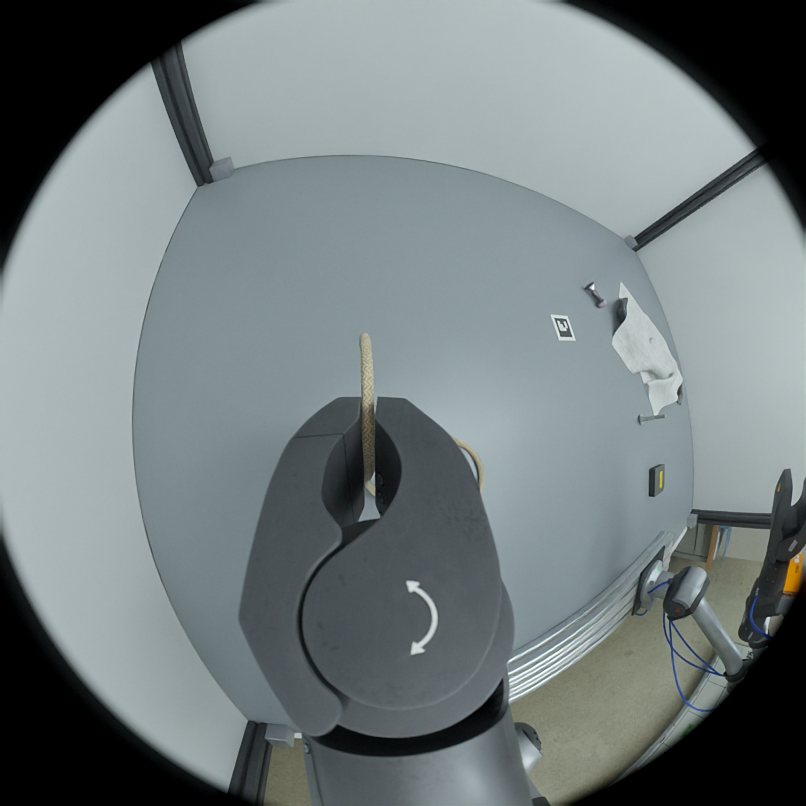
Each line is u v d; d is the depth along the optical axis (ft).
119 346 0.520
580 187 1.304
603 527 1.041
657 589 0.814
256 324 0.803
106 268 0.360
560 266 1.277
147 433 0.620
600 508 1.050
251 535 0.682
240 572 0.639
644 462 1.221
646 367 1.240
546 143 0.948
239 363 0.768
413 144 1.057
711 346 1.266
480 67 0.449
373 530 0.182
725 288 0.921
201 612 0.539
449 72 0.506
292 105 0.590
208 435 0.700
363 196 1.018
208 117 0.417
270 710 0.456
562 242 1.359
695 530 2.330
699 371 1.466
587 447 1.076
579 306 1.246
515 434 0.976
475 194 1.225
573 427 1.067
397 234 1.013
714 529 1.854
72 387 0.284
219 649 0.508
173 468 0.638
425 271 1.007
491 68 0.445
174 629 0.428
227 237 0.815
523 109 0.706
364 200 1.014
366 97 0.657
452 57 0.401
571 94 0.478
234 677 0.477
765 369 0.640
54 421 0.201
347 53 0.339
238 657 0.525
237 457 0.719
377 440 0.340
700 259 1.100
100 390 0.423
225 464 0.702
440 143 1.056
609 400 1.180
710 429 1.358
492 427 0.955
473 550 0.173
